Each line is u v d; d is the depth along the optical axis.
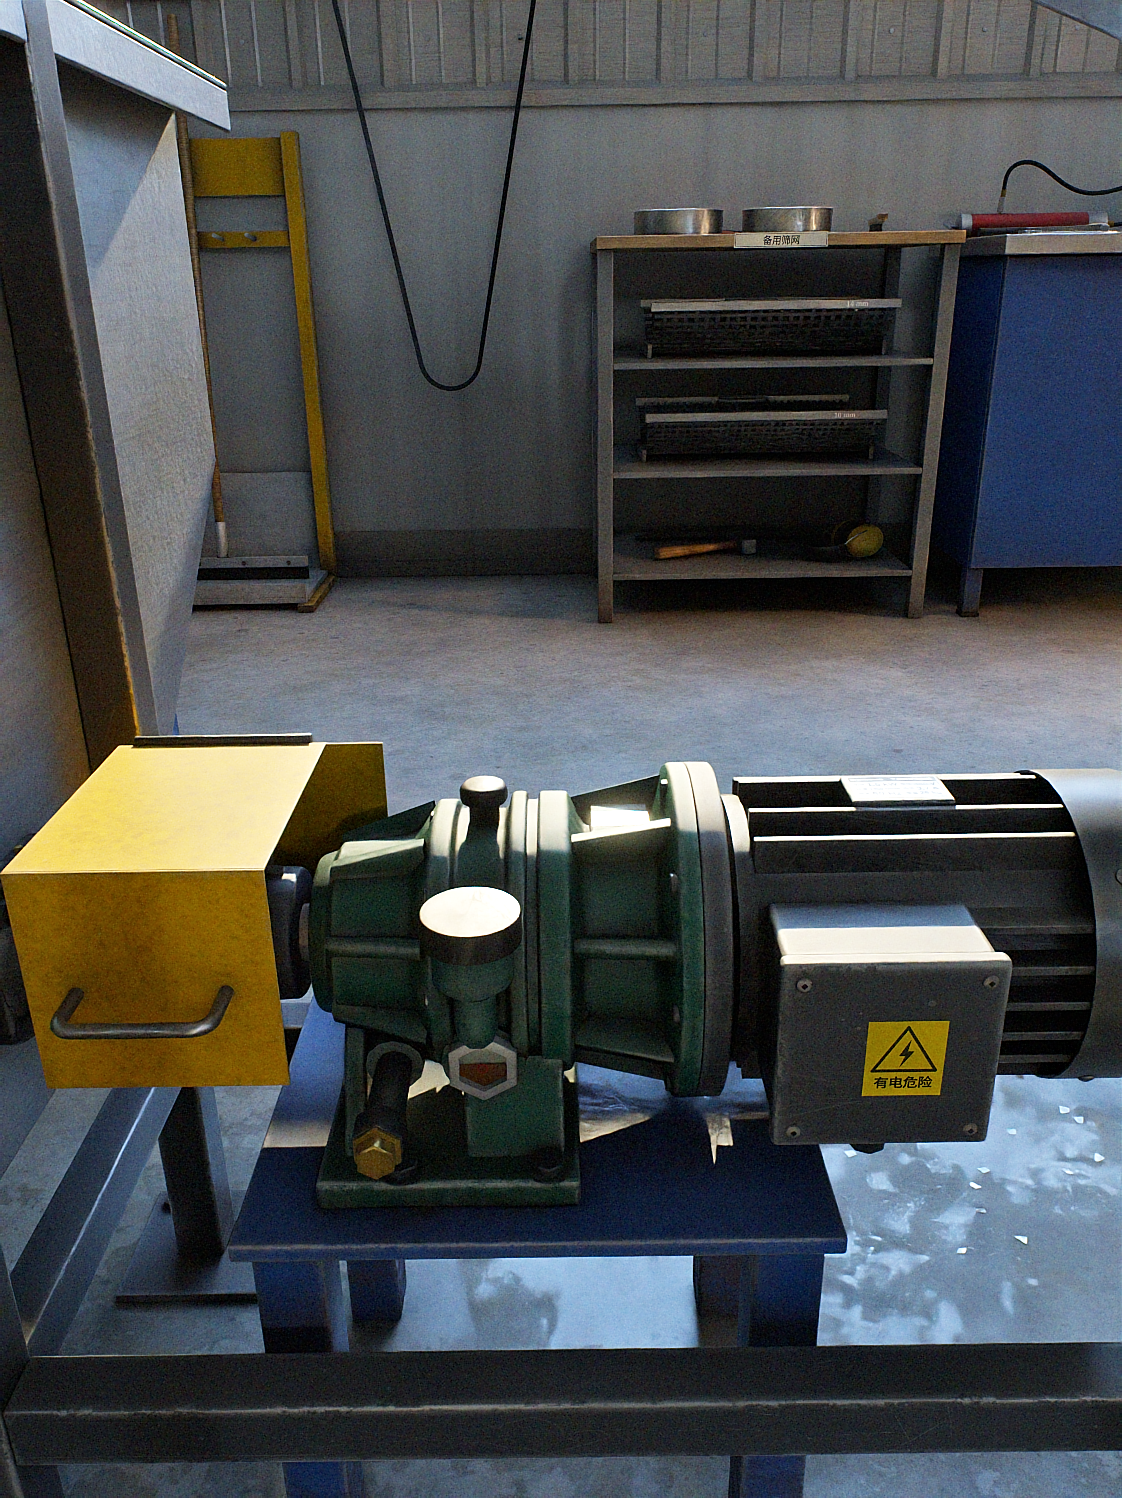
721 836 0.634
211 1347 0.930
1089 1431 0.616
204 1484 0.824
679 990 0.620
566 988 0.633
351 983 0.662
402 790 1.935
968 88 2.860
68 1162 1.128
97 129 0.868
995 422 2.657
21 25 0.658
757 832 0.664
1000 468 2.696
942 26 2.821
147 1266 0.997
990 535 2.754
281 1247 0.640
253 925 0.609
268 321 3.069
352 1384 0.622
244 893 0.602
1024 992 0.638
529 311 3.061
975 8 2.820
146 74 0.859
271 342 3.088
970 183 2.950
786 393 3.141
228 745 0.757
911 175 2.943
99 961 0.617
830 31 2.837
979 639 2.673
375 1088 0.640
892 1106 0.602
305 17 2.823
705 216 2.607
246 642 2.740
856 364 2.618
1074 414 2.651
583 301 3.052
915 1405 0.608
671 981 0.629
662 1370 0.627
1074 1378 0.619
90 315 0.748
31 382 0.735
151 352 0.977
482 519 3.266
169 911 0.606
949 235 2.501
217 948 0.614
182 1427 0.613
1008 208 2.972
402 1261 0.961
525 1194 0.658
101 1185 0.762
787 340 2.732
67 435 0.747
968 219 2.813
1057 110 2.889
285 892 0.686
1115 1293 0.965
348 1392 0.617
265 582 3.135
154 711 0.854
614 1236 0.643
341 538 3.277
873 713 2.237
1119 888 0.626
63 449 0.750
